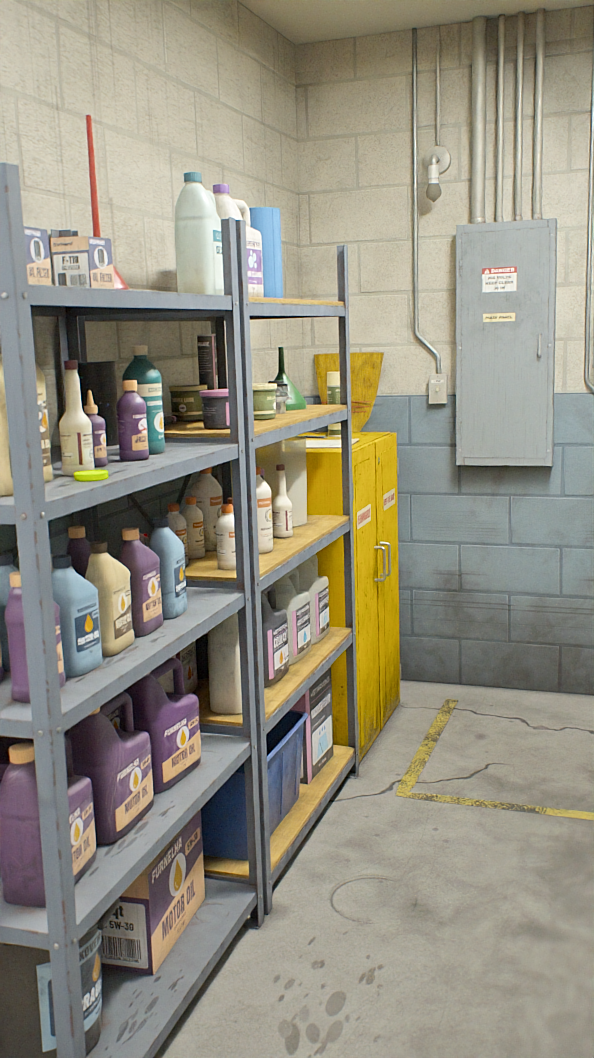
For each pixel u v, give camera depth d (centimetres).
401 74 407.4
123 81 286.9
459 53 399.2
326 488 350.0
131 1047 211.7
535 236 392.3
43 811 175.4
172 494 323.5
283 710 283.3
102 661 203.5
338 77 415.1
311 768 331.4
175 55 316.8
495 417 409.3
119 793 210.6
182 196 255.2
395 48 406.1
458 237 401.7
